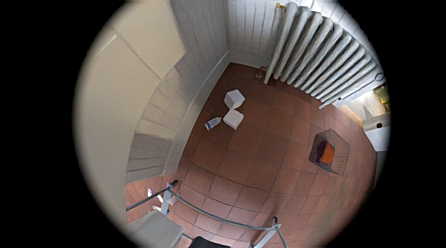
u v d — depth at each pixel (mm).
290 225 303
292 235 246
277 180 465
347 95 389
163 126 352
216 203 438
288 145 530
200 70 471
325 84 369
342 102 476
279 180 463
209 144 570
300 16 143
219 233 333
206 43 387
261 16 297
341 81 261
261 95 654
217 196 457
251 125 591
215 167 523
